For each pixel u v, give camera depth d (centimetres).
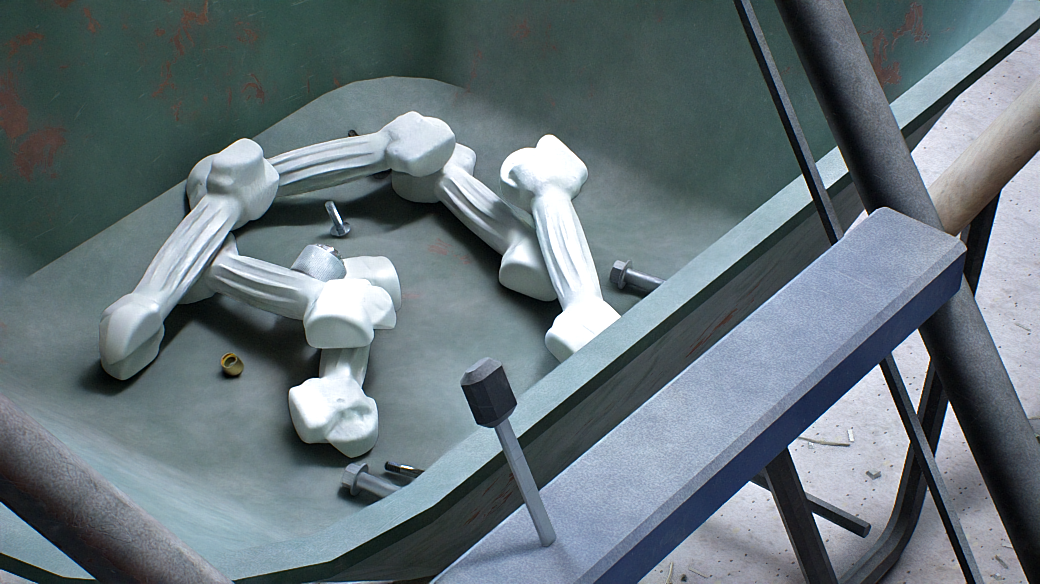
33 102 175.5
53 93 176.7
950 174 187.9
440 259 181.5
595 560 85.8
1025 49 266.6
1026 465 101.5
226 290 173.0
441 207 186.5
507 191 178.3
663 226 185.7
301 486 162.0
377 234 183.6
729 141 184.5
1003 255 237.7
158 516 140.1
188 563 79.7
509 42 193.4
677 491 88.7
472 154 187.0
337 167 182.4
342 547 117.6
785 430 93.5
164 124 183.7
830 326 96.4
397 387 170.1
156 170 183.3
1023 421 102.2
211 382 169.8
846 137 104.3
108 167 180.2
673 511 88.3
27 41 175.1
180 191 184.4
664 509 88.1
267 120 190.7
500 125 193.8
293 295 169.2
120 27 180.8
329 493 161.6
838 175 143.0
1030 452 101.8
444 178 184.4
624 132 189.1
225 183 172.9
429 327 175.3
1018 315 230.5
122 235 180.3
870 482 211.8
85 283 176.8
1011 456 101.6
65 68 177.4
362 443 163.4
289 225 184.0
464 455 123.2
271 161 182.8
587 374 128.3
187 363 171.2
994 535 207.2
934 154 250.5
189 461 161.7
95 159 179.3
